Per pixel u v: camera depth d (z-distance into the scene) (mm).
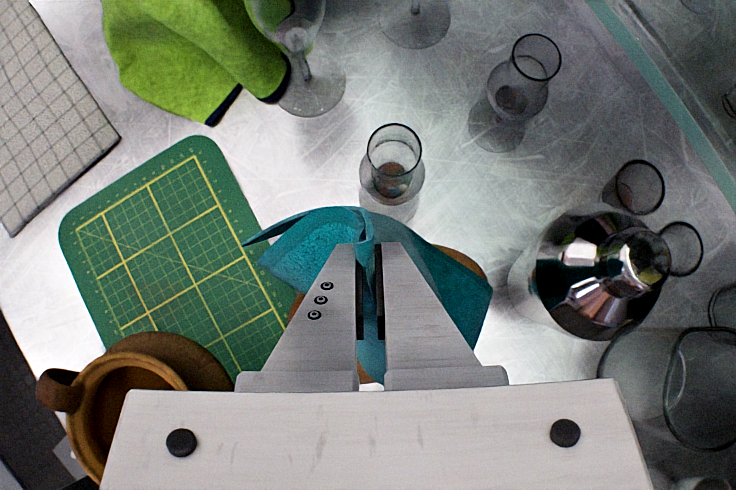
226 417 118
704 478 414
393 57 547
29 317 521
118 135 539
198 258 523
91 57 551
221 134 540
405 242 316
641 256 302
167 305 519
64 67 548
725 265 521
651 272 301
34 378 1400
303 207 531
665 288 519
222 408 120
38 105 543
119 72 518
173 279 522
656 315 516
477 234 527
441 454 111
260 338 515
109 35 497
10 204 529
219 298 519
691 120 481
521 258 454
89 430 398
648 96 522
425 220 529
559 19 551
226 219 527
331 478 107
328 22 552
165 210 529
